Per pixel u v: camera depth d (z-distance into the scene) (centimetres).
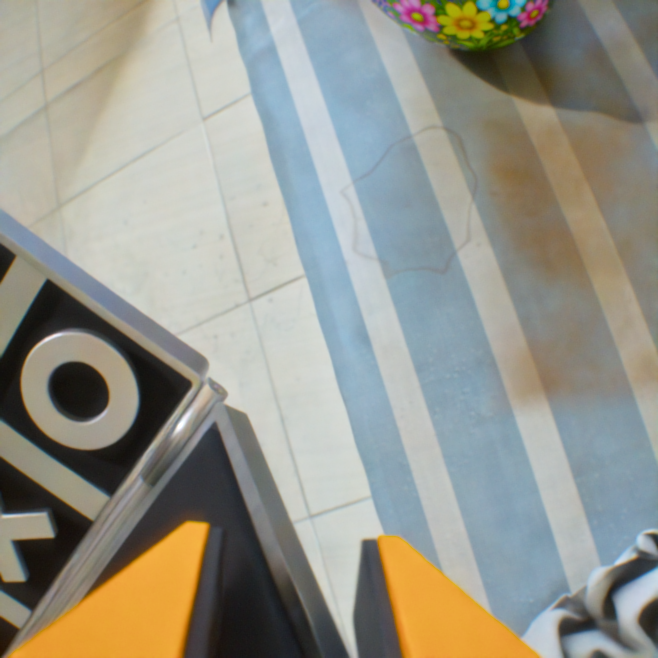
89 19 179.8
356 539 130.8
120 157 166.3
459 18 31.2
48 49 184.2
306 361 140.0
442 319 36.3
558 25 36.2
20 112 184.1
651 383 32.0
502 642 7.0
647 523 31.1
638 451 31.8
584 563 31.9
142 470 12.7
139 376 12.8
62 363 12.4
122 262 160.8
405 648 7.0
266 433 140.8
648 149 33.6
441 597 7.9
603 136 34.5
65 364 12.7
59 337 12.3
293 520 136.0
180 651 6.4
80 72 177.2
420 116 38.5
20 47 189.7
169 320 153.4
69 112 176.0
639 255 33.1
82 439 12.8
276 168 41.6
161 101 164.3
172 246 156.1
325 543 132.9
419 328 36.7
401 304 37.3
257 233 148.4
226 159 154.3
